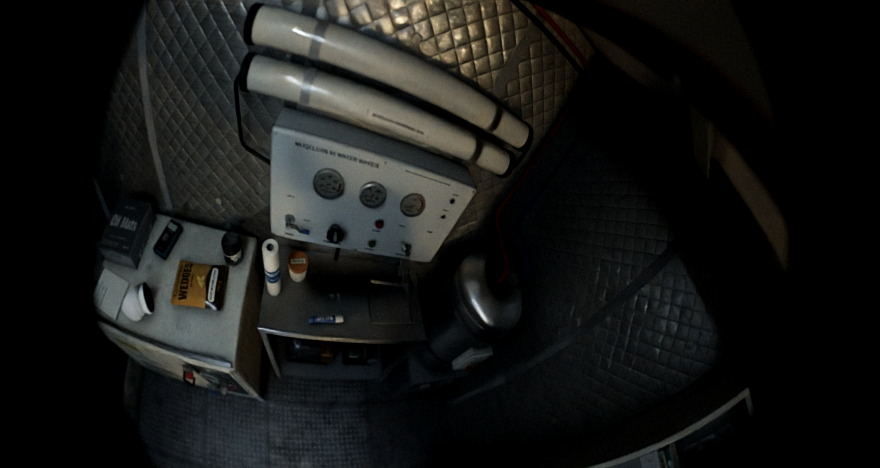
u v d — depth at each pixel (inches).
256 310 36.74
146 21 8.00
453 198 34.14
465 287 42.49
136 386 19.05
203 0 11.41
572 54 26.68
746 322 10.34
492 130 28.58
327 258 42.09
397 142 30.72
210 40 14.59
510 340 51.50
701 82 5.95
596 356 33.21
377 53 19.74
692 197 22.21
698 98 6.29
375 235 35.50
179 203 24.96
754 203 8.34
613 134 35.44
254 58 16.40
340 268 42.47
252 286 33.32
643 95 22.75
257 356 36.61
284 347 50.49
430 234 38.28
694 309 20.14
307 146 23.33
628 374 27.32
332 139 24.41
